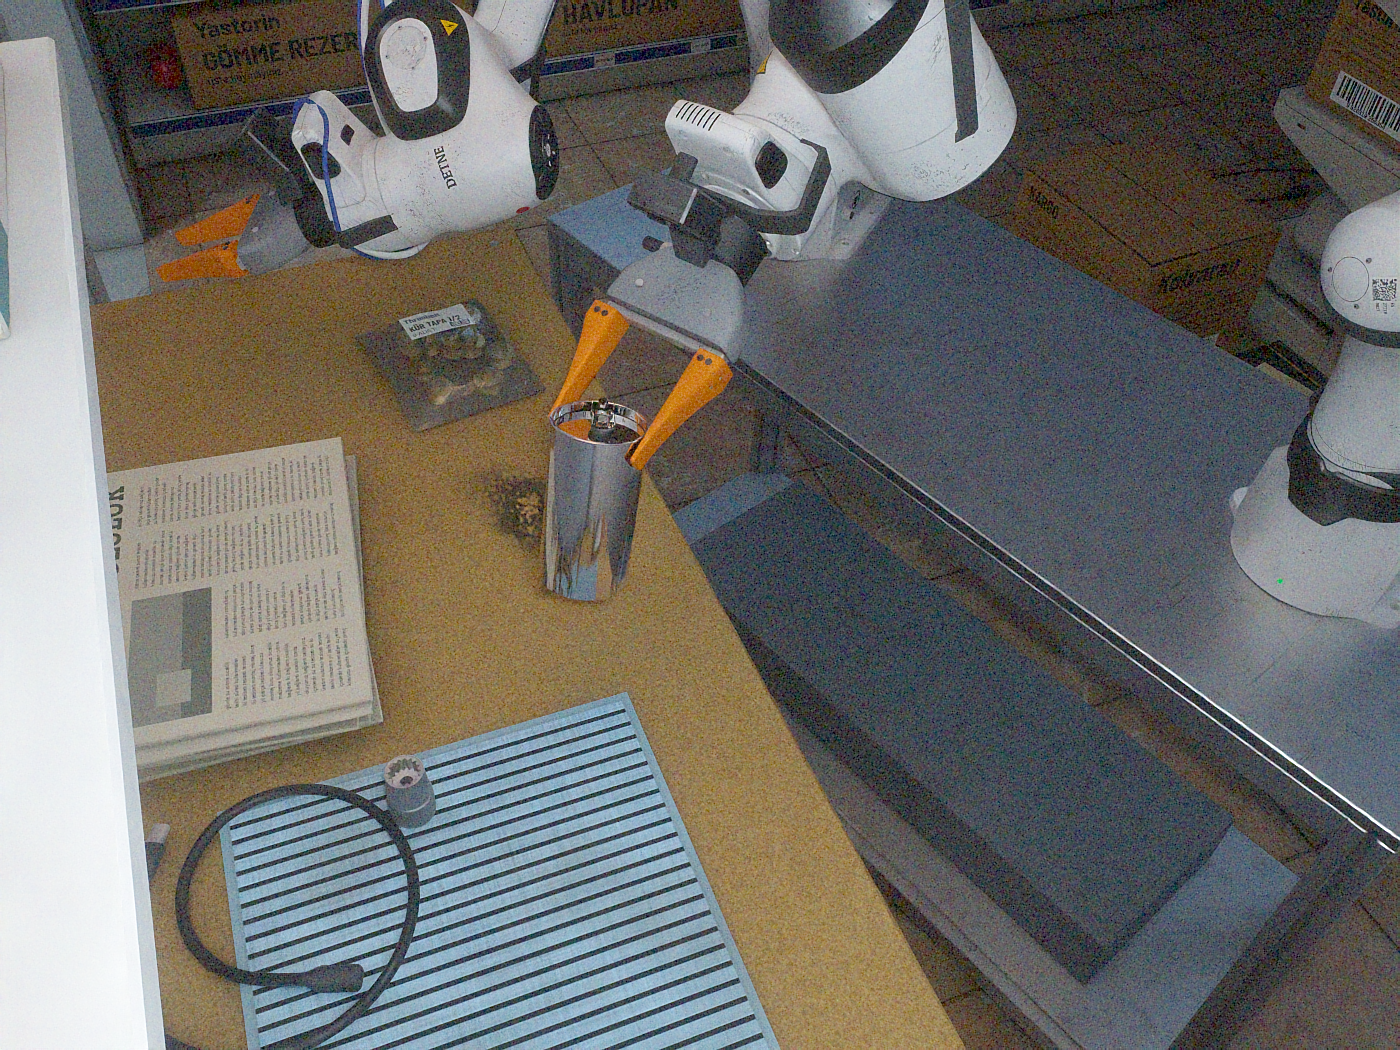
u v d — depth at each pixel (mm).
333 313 1199
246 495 969
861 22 633
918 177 723
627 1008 721
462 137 933
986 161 719
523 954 743
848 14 634
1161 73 3607
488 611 936
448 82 919
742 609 1770
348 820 804
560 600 946
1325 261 877
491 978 731
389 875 777
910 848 1617
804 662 1705
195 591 897
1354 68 2353
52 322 392
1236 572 1108
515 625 927
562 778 831
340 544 934
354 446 1064
